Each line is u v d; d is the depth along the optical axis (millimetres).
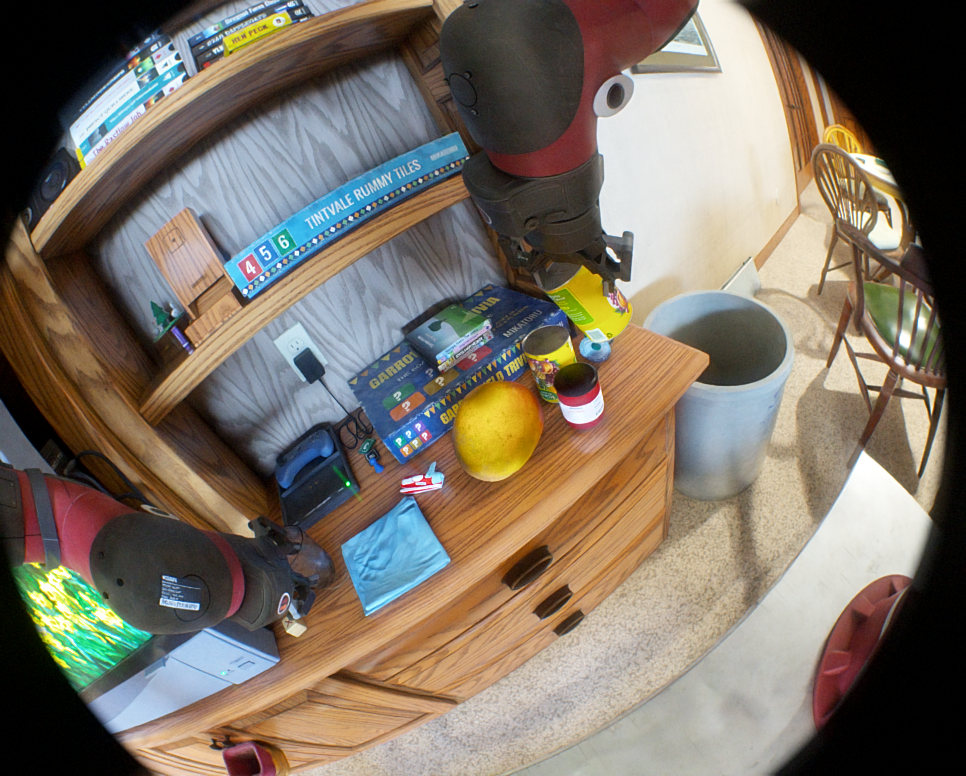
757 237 1567
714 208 1249
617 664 807
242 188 537
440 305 852
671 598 876
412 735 831
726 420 776
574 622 807
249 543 304
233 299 437
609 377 604
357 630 445
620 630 880
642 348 618
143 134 237
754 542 849
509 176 229
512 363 674
